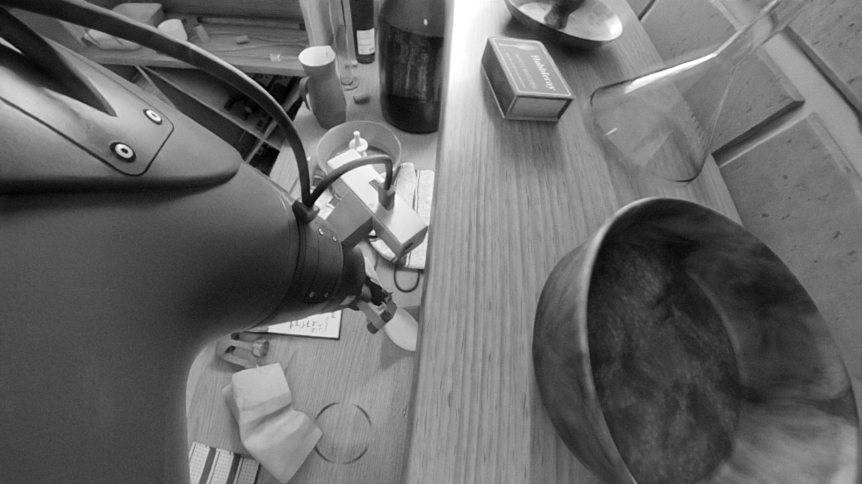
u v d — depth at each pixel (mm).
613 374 95
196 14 894
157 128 56
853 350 91
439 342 98
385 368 510
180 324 60
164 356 54
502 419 90
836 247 100
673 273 115
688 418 91
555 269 107
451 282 107
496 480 82
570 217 125
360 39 756
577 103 161
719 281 107
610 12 194
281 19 913
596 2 200
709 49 167
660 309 107
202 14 896
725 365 100
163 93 935
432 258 111
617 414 90
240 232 80
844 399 69
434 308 103
